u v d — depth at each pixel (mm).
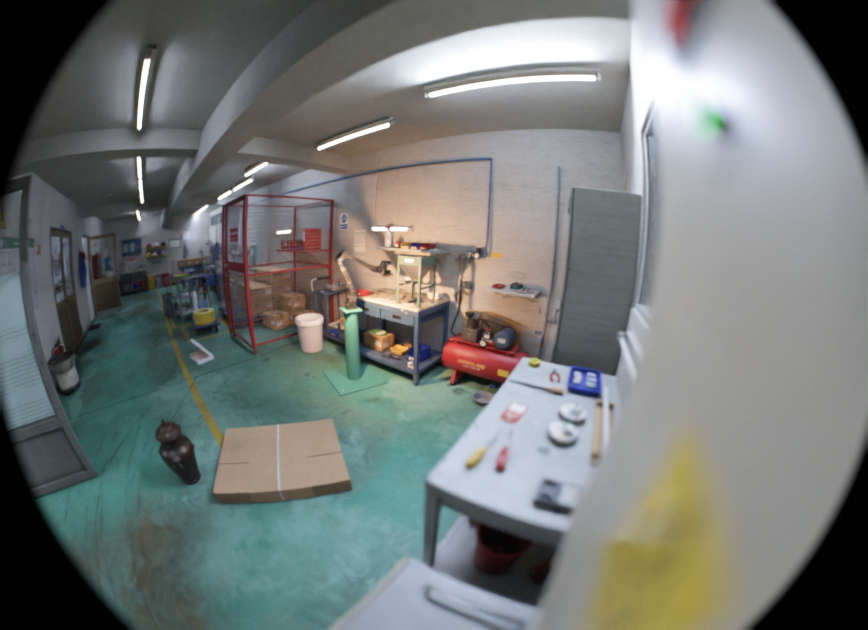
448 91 1547
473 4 465
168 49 474
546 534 481
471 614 325
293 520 1050
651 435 163
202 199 4764
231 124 1108
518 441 807
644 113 827
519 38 948
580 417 871
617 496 181
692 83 93
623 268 1225
